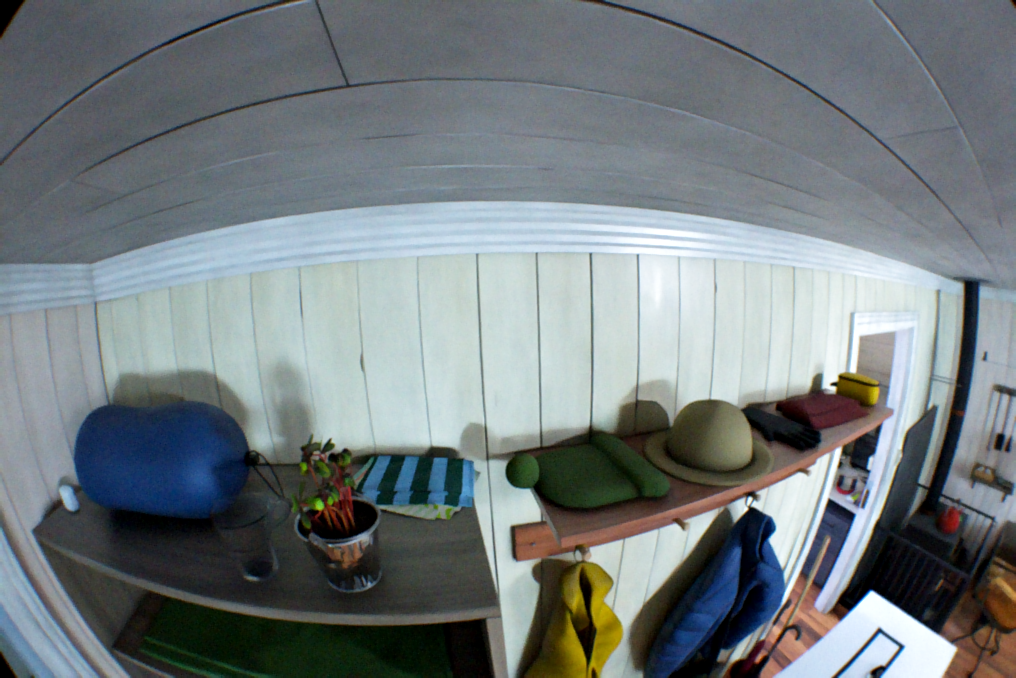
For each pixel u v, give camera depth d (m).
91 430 0.294
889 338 1.592
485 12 0.137
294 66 0.152
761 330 0.844
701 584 0.818
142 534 0.306
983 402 1.183
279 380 0.617
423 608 0.317
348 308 0.631
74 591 0.192
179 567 0.280
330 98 0.204
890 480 1.331
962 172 0.151
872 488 1.344
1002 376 0.994
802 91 0.166
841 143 0.225
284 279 0.594
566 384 0.741
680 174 0.428
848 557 1.400
